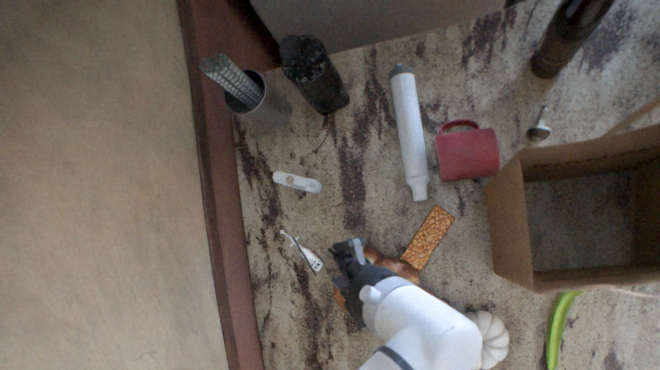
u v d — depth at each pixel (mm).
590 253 562
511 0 684
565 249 573
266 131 640
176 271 530
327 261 699
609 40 461
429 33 512
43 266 315
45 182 310
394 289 399
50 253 321
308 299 734
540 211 565
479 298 646
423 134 574
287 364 794
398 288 396
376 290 402
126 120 403
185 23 492
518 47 488
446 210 611
